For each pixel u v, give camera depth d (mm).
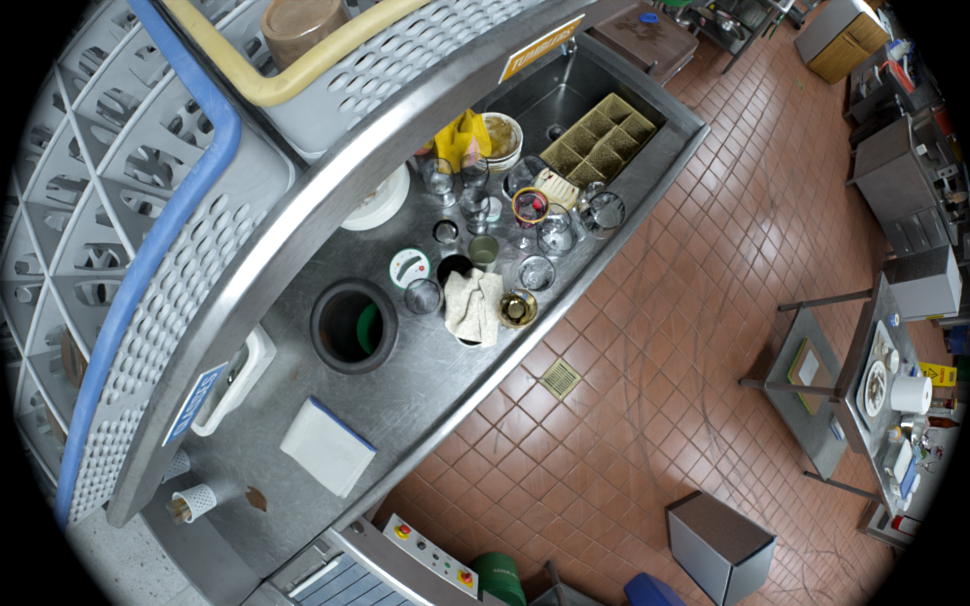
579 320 1737
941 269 999
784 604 1334
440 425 779
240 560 709
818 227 1849
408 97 219
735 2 1778
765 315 1744
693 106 1962
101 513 378
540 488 1607
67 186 142
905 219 1400
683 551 1292
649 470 1614
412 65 213
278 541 745
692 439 1637
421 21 171
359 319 1251
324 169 210
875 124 1574
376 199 808
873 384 780
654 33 1039
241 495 766
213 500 740
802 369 1398
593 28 1019
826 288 1774
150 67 184
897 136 1238
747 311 1747
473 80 249
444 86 228
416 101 223
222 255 194
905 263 1461
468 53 226
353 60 154
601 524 1567
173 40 105
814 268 1796
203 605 448
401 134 237
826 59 1876
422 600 689
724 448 1623
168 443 217
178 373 190
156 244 115
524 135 1160
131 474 172
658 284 1769
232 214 172
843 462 1551
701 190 1857
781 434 1621
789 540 1467
